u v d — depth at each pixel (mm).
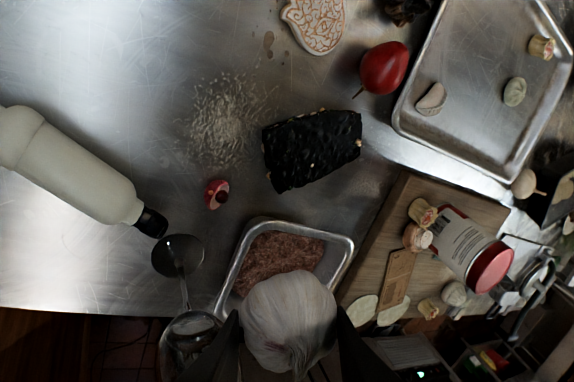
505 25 425
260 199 421
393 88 352
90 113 301
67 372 877
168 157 350
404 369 2086
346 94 391
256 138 377
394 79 341
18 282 354
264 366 155
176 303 457
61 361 896
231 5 299
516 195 615
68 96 286
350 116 383
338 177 451
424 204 484
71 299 392
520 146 573
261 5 308
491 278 454
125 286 412
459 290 654
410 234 498
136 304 433
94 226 357
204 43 308
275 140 363
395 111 402
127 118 316
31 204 319
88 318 996
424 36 389
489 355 3309
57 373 861
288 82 357
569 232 872
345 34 353
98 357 1570
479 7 395
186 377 120
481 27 412
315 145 386
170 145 345
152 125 328
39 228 334
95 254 374
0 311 927
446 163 520
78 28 263
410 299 647
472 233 464
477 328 3348
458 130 492
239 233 436
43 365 860
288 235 416
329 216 482
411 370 2103
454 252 474
